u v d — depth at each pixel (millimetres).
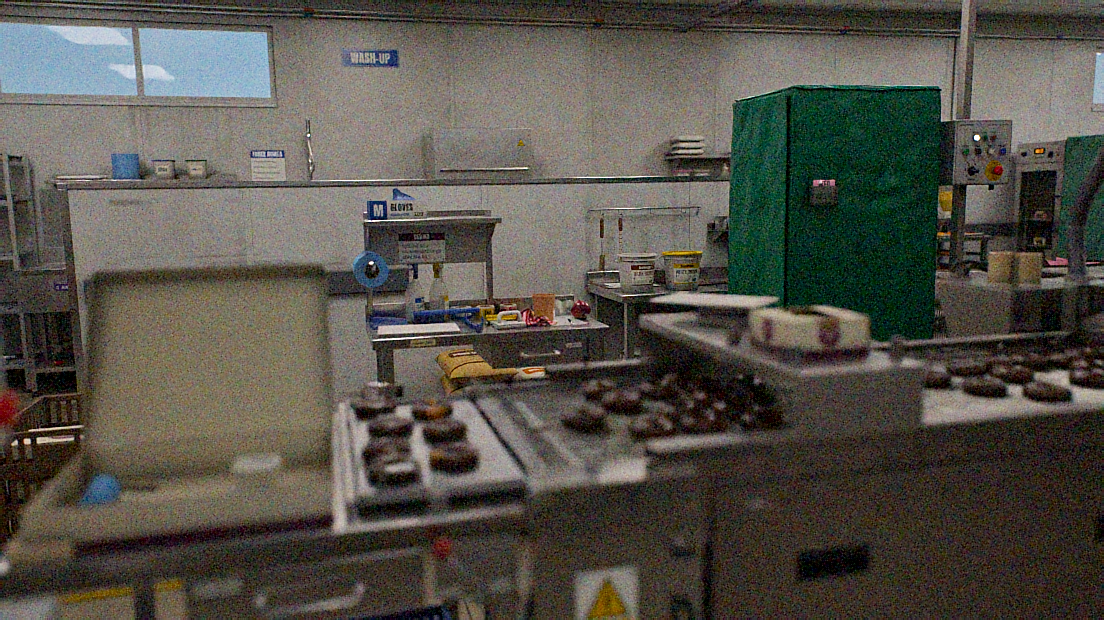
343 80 6993
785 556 1458
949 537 1539
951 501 1530
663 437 1565
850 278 3689
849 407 1454
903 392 1477
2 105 6417
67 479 1386
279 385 1593
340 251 4482
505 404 1882
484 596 1281
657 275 4924
